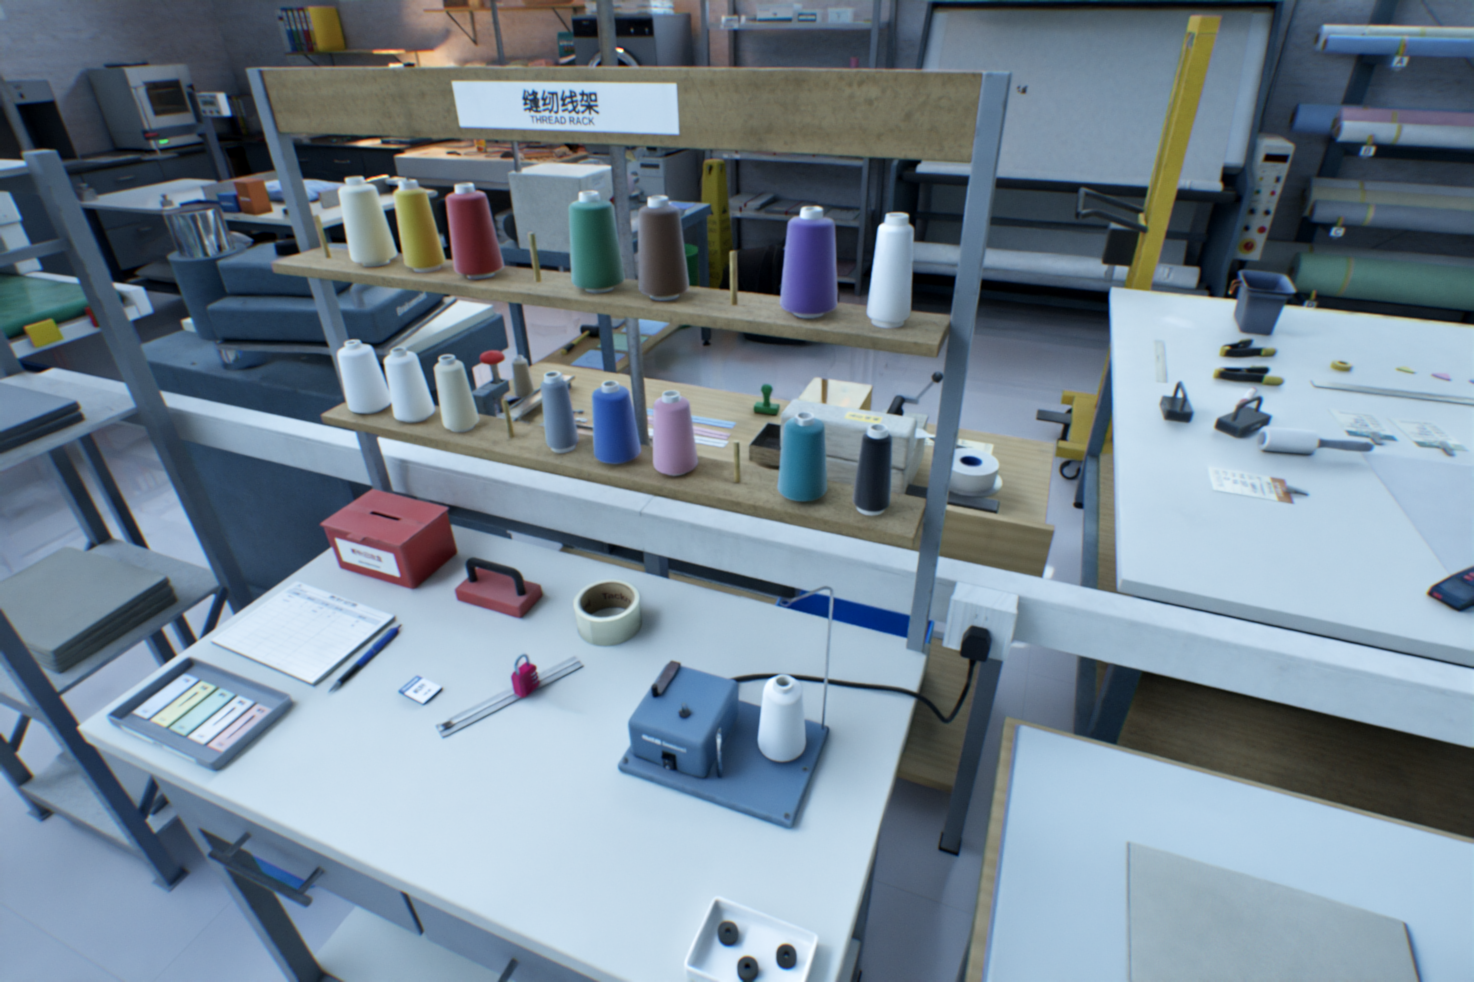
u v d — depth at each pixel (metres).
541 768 0.916
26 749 2.051
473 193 0.940
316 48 6.138
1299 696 0.944
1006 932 0.830
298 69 0.983
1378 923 0.816
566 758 0.928
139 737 0.958
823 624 1.129
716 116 0.816
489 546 1.304
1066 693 2.195
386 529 1.191
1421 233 4.347
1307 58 4.158
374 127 0.984
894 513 0.944
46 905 1.679
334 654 1.073
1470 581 1.231
